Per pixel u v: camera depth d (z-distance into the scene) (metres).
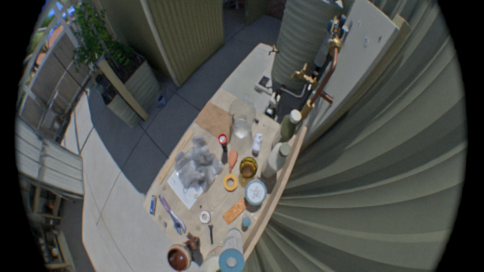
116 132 1.555
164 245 1.071
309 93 0.729
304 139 0.695
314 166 0.582
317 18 0.834
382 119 0.219
